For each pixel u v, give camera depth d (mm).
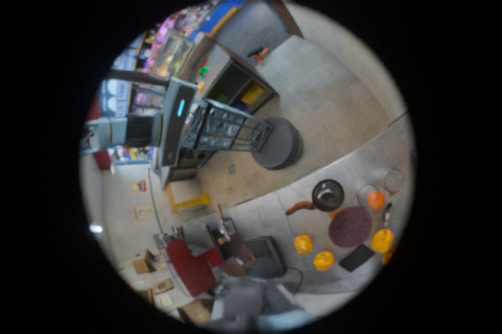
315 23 489
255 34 1468
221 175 2253
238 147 1913
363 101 730
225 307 74
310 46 943
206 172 2628
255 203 609
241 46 1732
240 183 1930
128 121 262
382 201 198
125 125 256
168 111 307
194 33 1936
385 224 194
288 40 1112
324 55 870
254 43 1517
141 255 1216
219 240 738
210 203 2584
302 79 1140
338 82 867
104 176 1611
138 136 307
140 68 2454
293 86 1233
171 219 2663
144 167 2685
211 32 2422
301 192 449
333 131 1011
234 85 1176
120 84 2044
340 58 711
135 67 2058
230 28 1947
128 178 2192
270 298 77
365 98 705
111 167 1370
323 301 204
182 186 2563
